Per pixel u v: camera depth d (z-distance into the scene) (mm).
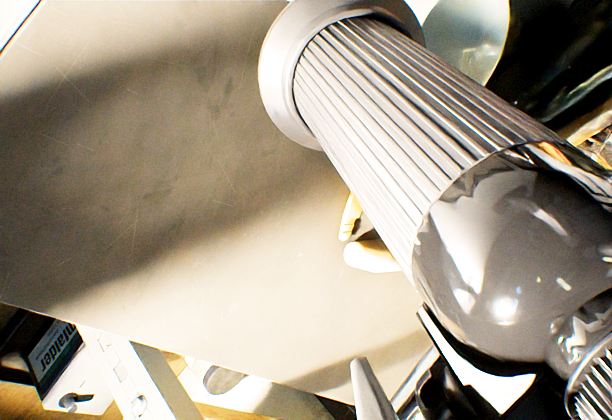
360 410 85
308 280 410
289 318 419
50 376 693
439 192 96
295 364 455
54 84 237
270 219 355
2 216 251
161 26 252
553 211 81
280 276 389
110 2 234
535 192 84
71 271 287
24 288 275
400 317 523
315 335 452
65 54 234
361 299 467
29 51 225
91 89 247
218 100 289
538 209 82
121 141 268
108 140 264
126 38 245
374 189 115
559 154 91
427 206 97
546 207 82
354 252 404
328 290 432
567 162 89
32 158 247
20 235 261
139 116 267
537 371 83
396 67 131
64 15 226
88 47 238
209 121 292
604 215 80
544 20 427
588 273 77
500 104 110
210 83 281
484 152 95
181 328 355
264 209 347
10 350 735
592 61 371
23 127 238
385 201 111
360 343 502
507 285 81
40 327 745
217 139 301
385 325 513
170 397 424
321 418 806
